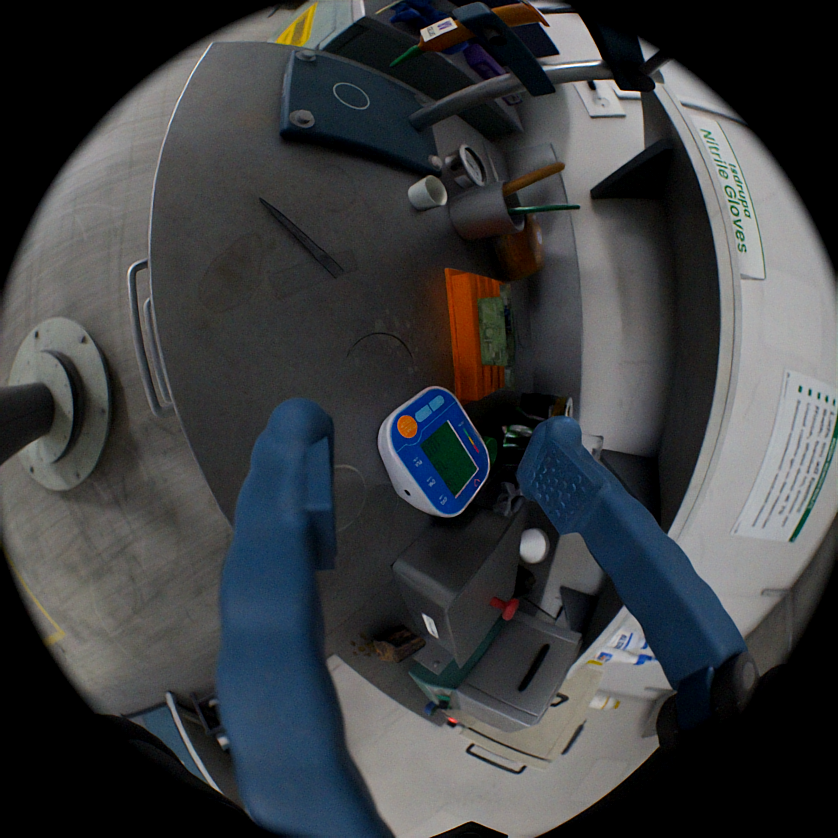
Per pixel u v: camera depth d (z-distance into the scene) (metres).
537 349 0.528
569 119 0.253
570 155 0.309
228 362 0.138
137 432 0.542
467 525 0.314
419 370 0.274
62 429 0.248
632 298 0.379
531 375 0.548
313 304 0.175
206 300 0.118
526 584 0.612
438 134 0.227
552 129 0.291
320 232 0.164
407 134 0.179
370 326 0.218
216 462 0.139
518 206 0.263
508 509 0.465
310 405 0.067
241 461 0.152
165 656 0.477
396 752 0.644
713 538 0.352
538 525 0.690
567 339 0.476
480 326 0.299
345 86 0.108
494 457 0.370
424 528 0.323
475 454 0.273
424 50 0.062
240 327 0.139
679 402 0.316
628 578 0.056
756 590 0.206
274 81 0.069
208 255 0.110
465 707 0.352
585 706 0.393
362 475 0.236
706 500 0.364
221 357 0.133
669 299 0.327
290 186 0.134
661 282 0.325
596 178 0.307
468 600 0.234
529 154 0.338
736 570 0.286
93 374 0.366
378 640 0.274
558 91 0.212
